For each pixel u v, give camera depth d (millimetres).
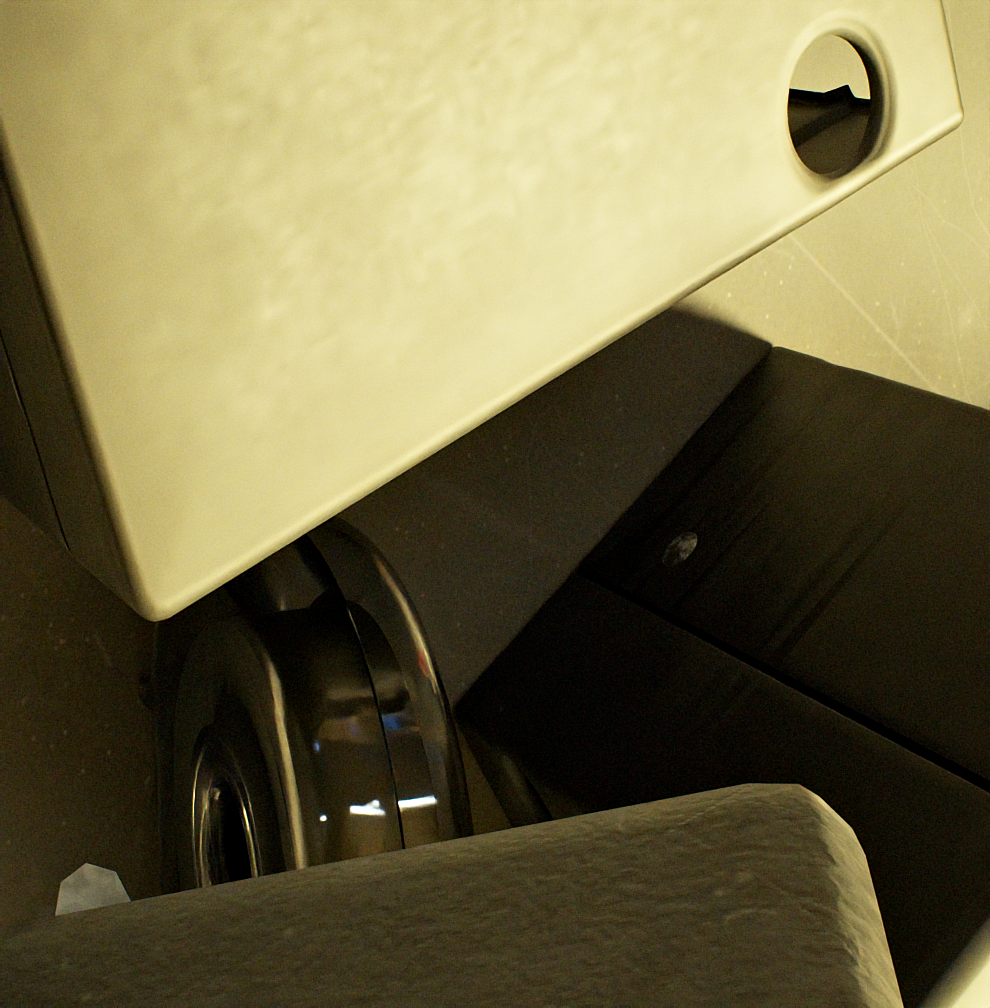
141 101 286
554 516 406
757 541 379
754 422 405
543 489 405
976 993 292
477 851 70
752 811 69
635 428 411
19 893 375
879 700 333
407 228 303
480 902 68
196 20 288
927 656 333
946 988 291
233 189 293
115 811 380
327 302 300
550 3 308
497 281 310
